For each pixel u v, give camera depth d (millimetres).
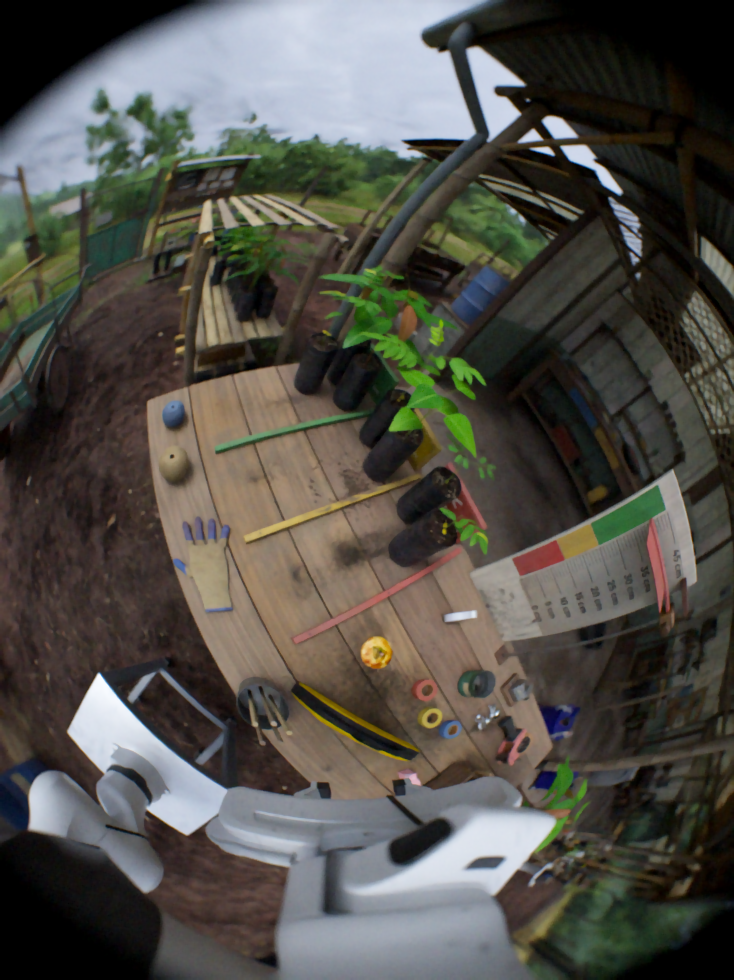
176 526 579
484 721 674
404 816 91
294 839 52
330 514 769
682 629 1826
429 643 739
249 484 704
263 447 758
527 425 3055
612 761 645
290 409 840
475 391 2821
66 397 924
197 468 653
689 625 1708
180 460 578
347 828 69
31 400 387
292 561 680
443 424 2371
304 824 75
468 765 600
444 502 730
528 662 1824
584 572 566
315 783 150
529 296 1688
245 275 1059
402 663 686
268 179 4604
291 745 479
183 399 694
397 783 155
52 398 662
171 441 639
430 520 664
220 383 768
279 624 608
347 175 5745
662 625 341
